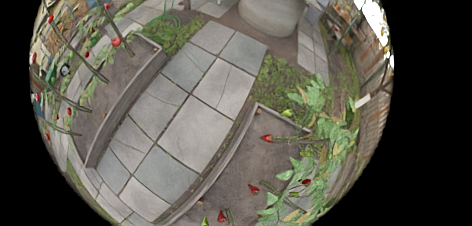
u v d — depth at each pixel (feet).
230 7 6.282
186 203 1.587
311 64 4.424
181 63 4.205
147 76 3.649
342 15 4.225
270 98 3.612
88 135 1.997
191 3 6.429
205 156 2.691
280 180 1.790
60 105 2.309
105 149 2.262
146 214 1.063
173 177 2.257
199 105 3.470
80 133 1.884
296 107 3.405
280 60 4.384
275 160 2.186
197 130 3.082
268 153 2.331
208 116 3.307
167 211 1.420
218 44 4.711
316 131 2.818
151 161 2.444
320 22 6.984
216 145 2.870
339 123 0.666
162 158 2.551
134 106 3.294
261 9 4.441
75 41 5.285
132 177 1.972
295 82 3.926
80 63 4.026
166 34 4.895
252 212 1.257
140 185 1.869
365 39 2.802
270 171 2.044
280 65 4.247
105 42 4.850
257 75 4.013
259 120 2.792
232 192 1.792
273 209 0.452
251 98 3.618
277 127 2.716
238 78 3.963
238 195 1.705
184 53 4.437
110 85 3.151
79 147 1.505
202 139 2.952
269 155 2.286
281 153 2.293
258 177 1.983
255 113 2.812
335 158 0.498
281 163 2.126
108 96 2.942
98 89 3.029
